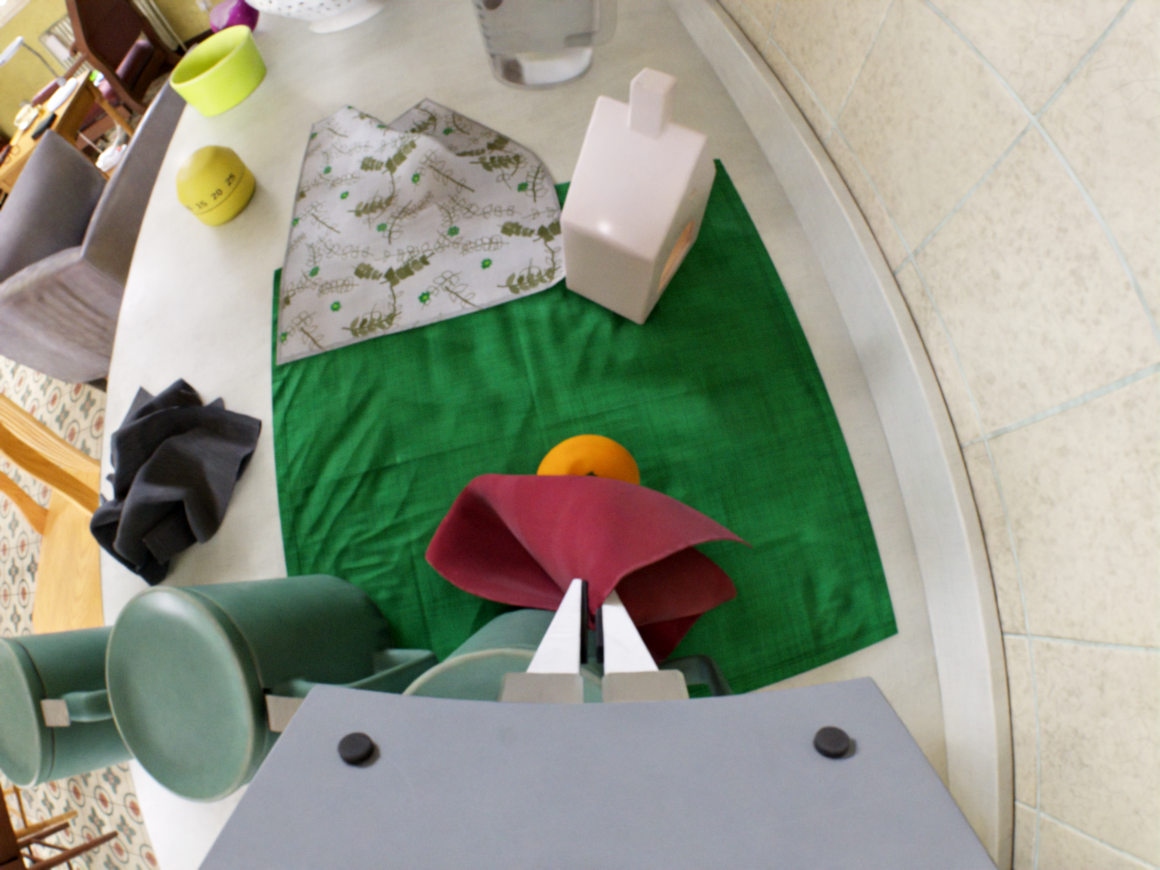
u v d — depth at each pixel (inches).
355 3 14.61
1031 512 6.76
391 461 10.87
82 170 33.12
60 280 22.23
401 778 2.37
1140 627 4.24
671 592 6.79
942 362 8.74
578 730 2.81
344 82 14.69
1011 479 7.22
